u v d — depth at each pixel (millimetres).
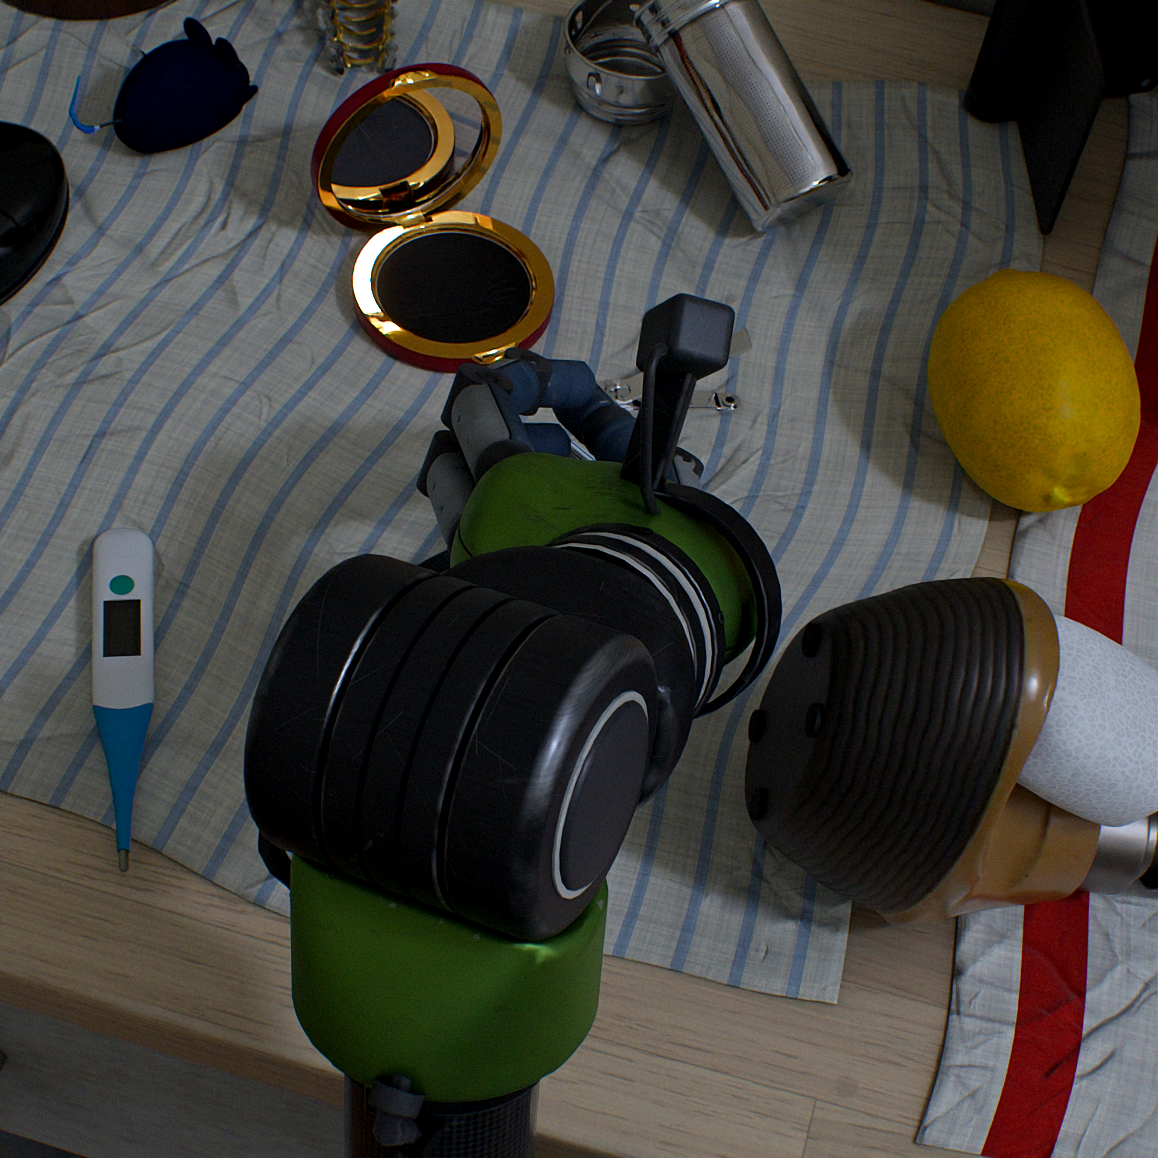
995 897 684
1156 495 832
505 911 487
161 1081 764
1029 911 724
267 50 935
